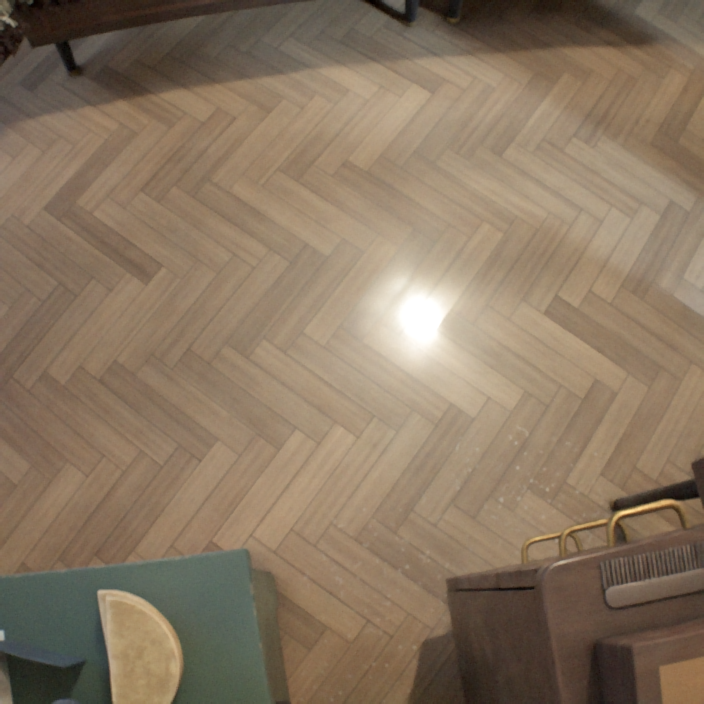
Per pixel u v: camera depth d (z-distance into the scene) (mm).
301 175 1512
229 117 1555
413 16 1610
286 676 1219
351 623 1249
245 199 1494
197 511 1304
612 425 1361
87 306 1420
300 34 1630
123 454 1333
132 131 1544
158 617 707
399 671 1224
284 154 1527
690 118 1583
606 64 1622
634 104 1588
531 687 659
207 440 1343
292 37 1627
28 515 1294
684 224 1495
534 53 1625
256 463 1332
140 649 690
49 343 1396
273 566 1277
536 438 1352
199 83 1584
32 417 1350
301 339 1404
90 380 1374
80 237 1465
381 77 1593
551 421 1362
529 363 1396
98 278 1438
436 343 1405
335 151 1531
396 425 1357
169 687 686
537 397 1376
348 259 1456
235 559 799
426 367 1391
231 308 1422
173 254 1455
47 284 1433
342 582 1270
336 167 1519
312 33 1631
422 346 1403
